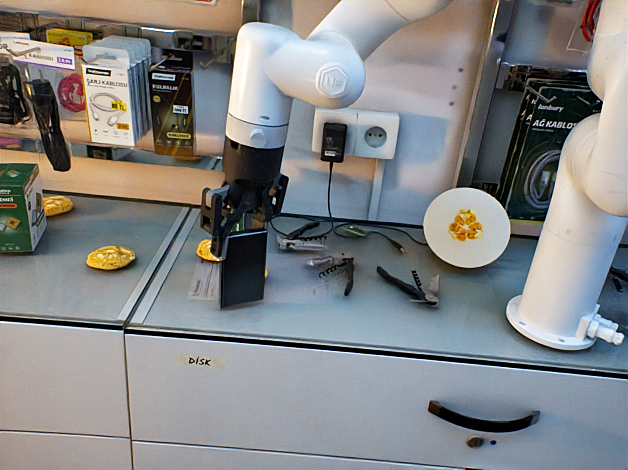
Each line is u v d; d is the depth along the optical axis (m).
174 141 0.963
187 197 1.131
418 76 1.015
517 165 0.976
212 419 0.813
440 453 0.833
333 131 0.987
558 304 0.776
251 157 0.675
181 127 0.949
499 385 0.774
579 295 0.764
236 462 0.851
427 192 1.115
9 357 0.774
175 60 0.914
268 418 0.811
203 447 0.839
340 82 0.620
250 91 0.641
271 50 0.620
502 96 1.029
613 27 0.641
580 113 0.932
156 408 0.806
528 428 0.807
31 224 0.874
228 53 0.982
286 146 1.079
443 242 0.959
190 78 0.903
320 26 0.710
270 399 0.795
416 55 0.999
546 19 0.970
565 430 0.806
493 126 1.053
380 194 1.119
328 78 0.619
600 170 0.627
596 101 0.839
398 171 1.097
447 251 0.953
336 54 0.616
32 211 0.879
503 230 0.959
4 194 0.835
